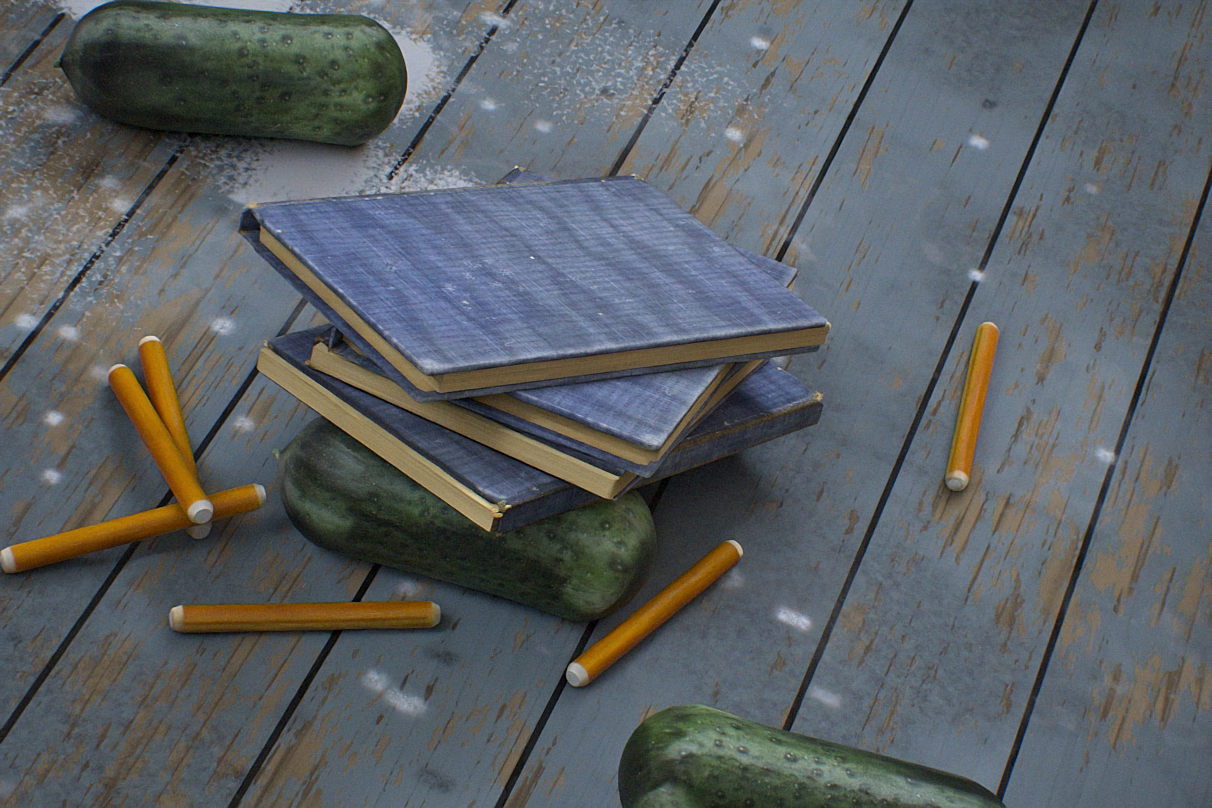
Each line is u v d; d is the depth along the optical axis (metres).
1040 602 1.145
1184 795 1.091
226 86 1.194
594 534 1.052
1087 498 1.191
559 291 1.070
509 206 1.127
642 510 1.068
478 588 1.071
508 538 1.054
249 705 1.026
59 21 1.257
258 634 1.049
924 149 1.327
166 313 1.150
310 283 1.050
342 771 1.015
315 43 1.202
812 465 1.170
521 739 1.041
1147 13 1.440
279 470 1.073
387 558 1.065
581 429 1.029
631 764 0.995
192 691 1.025
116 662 1.026
